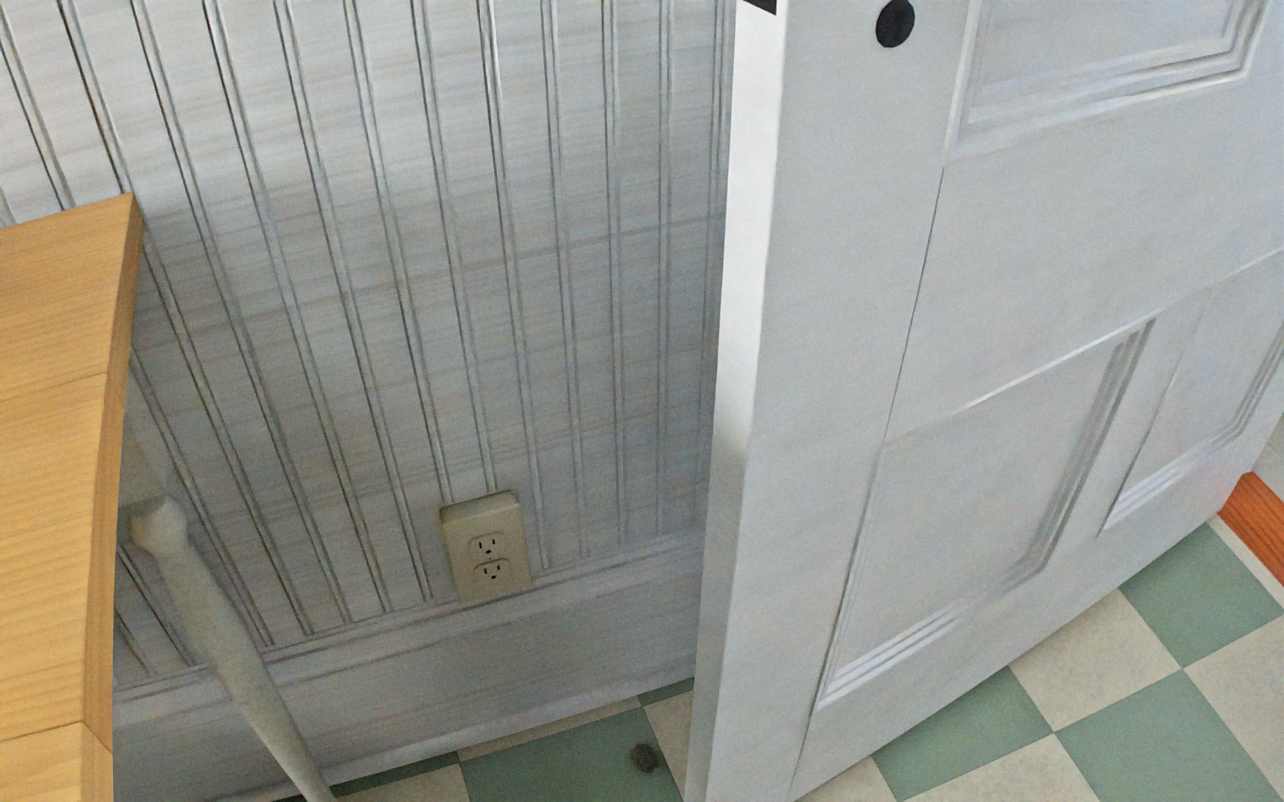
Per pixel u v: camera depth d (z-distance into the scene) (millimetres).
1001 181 490
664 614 1045
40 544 322
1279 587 1189
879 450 600
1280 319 948
